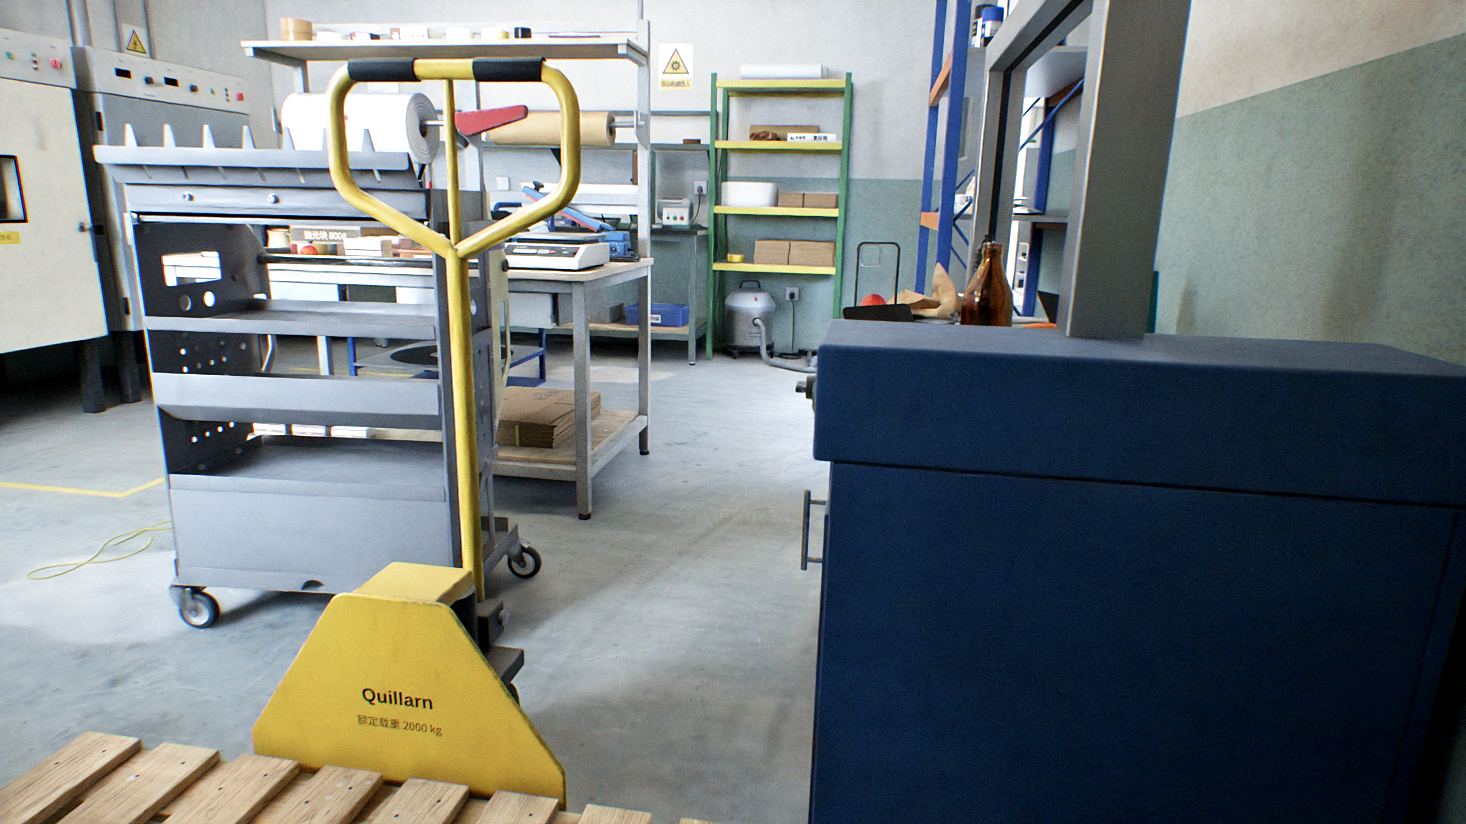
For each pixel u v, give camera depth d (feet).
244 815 3.898
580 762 5.030
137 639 6.291
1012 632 2.753
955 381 2.599
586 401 8.541
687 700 5.684
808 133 17.663
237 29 18.793
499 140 10.049
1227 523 2.555
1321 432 2.449
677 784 4.860
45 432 11.573
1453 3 2.867
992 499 2.663
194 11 17.594
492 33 9.713
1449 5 2.887
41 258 11.316
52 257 11.467
